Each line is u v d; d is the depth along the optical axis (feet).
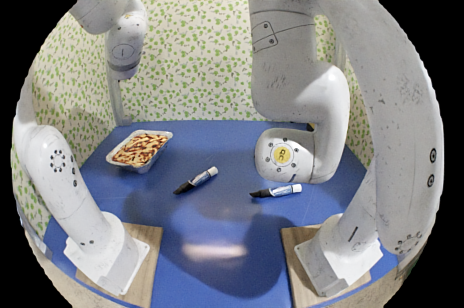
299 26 0.466
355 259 0.679
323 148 0.677
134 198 1.412
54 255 0.721
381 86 0.183
